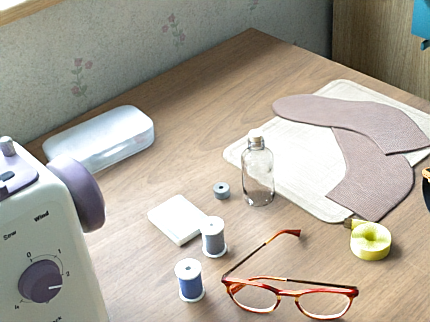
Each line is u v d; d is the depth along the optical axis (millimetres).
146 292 700
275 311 664
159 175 855
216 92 1002
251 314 664
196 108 972
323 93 966
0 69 887
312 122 905
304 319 652
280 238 744
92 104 1021
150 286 706
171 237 755
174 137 919
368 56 1287
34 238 503
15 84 913
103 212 560
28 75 921
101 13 959
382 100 937
